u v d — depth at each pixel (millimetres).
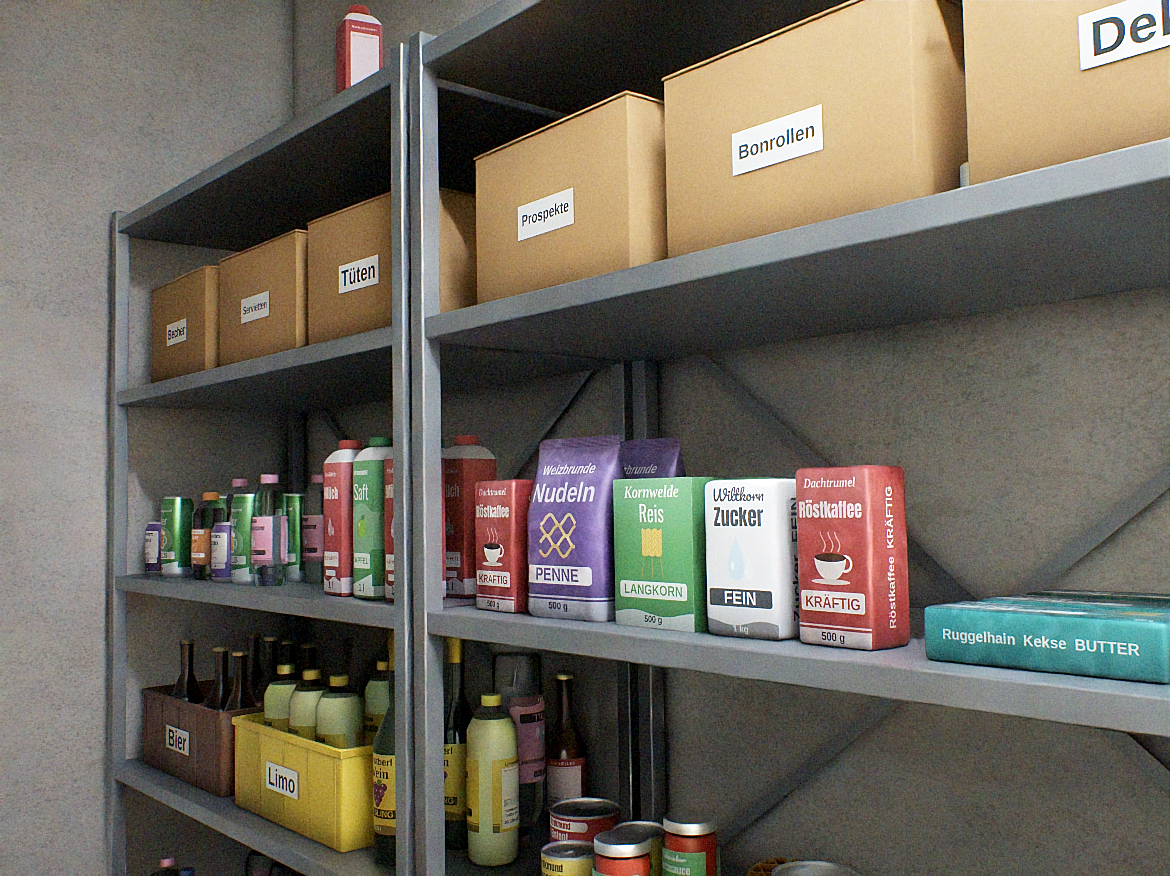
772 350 1661
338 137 1853
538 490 1434
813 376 1604
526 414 2099
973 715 1405
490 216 1529
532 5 1373
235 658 2202
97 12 2545
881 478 1068
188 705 2220
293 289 1953
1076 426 1316
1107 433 1288
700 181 1230
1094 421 1300
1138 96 879
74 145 2496
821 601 1094
